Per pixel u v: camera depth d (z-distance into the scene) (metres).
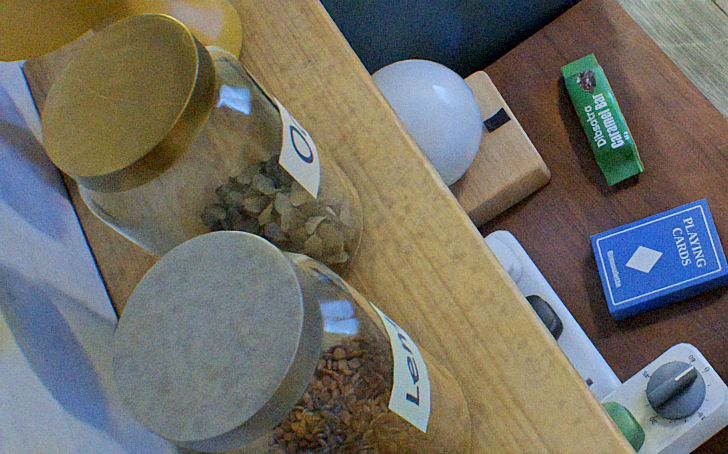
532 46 0.985
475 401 0.465
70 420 0.412
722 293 0.843
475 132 0.856
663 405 0.739
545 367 0.465
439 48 0.959
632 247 0.855
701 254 0.839
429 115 0.824
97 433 0.427
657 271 0.841
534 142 0.939
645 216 0.886
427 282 0.496
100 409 0.444
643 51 0.956
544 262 0.887
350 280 0.505
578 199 0.906
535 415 0.457
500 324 0.479
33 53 0.468
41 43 0.464
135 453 0.448
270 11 0.592
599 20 0.981
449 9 0.933
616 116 0.909
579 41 0.976
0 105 0.555
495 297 0.485
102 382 0.463
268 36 0.584
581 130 0.934
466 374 0.472
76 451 0.400
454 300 0.489
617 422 0.724
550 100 0.955
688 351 0.760
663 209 0.885
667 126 0.918
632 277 0.843
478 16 0.960
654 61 0.949
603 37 0.972
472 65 0.999
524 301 0.483
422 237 0.507
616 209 0.894
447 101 0.834
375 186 0.525
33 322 0.436
